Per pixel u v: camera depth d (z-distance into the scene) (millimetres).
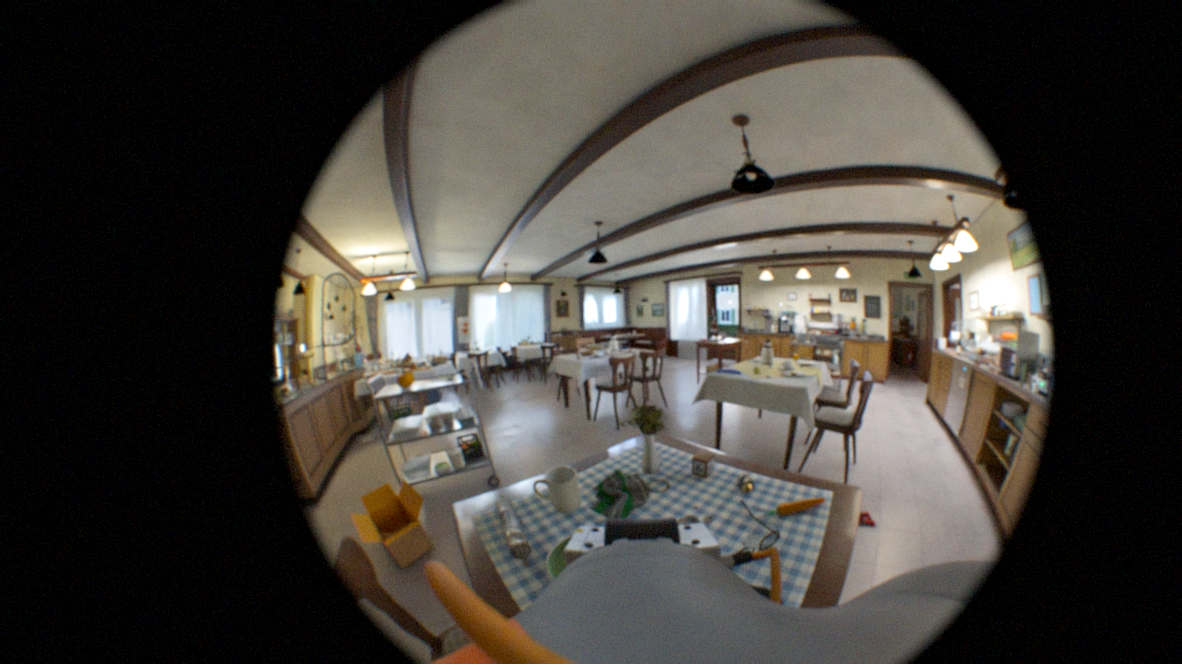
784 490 563
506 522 394
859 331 4506
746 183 1399
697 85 821
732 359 7188
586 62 652
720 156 1740
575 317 7836
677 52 631
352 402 1488
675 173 2080
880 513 1019
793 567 320
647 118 1135
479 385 1492
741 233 3867
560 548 382
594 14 306
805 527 416
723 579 63
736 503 542
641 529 143
